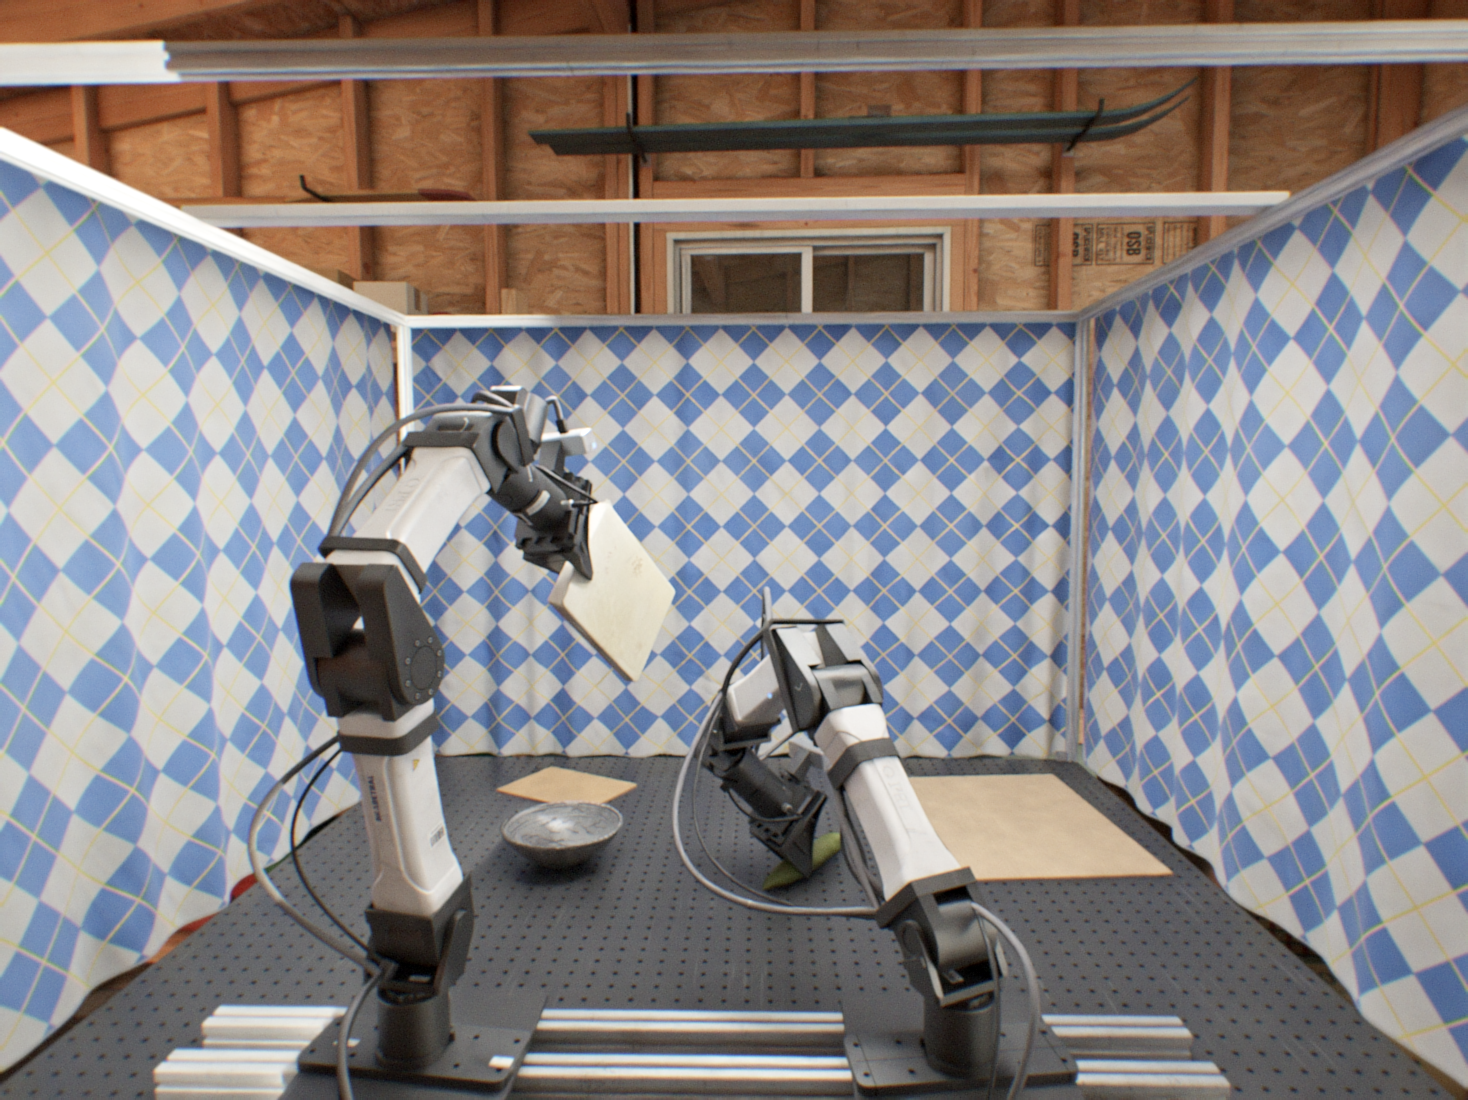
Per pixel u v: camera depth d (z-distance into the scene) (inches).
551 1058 31.62
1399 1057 33.28
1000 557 68.94
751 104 98.74
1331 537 39.33
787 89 98.37
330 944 30.54
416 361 68.54
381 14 98.31
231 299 47.06
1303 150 95.56
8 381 33.49
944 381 67.65
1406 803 33.76
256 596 49.20
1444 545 32.18
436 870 30.66
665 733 70.86
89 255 37.12
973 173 94.52
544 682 70.44
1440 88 88.52
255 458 49.34
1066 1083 29.86
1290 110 95.31
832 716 35.48
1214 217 93.37
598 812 53.35
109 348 38.32
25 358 34.34
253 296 49.53
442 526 30.92
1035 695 69.33
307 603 27.40
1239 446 45.71
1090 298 98.17
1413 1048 33.59
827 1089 30.51
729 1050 33.29
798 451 68.36
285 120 102.10
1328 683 39.65
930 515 68.53
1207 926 43.09
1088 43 24.70
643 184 96.75
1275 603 43.00
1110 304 59.73
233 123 101.48
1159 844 52.80
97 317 37.55
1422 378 32.98
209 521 45.52
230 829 47.48
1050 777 64.30
